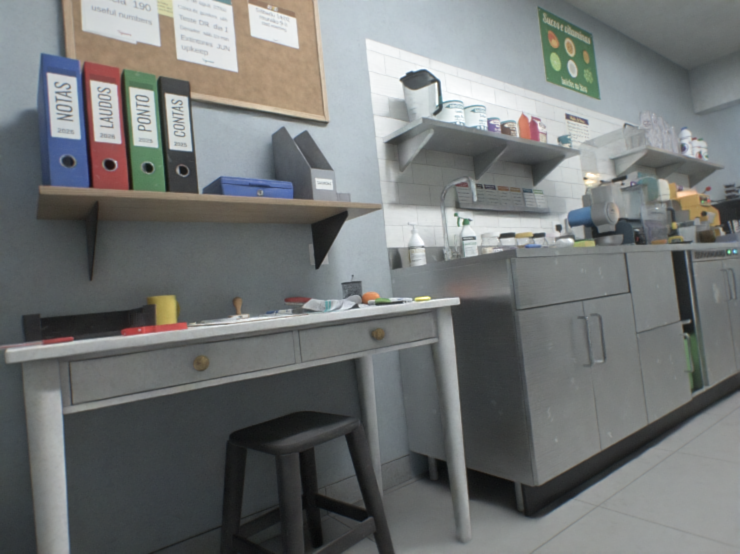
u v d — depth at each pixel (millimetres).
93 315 1322
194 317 1537
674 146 3779
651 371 2080
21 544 1217
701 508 1517
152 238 1483
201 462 1505
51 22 1375
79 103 1136
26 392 835
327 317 1198
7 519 1205
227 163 1658
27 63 1330
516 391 1561
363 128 2048
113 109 1180
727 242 2916
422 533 1541
